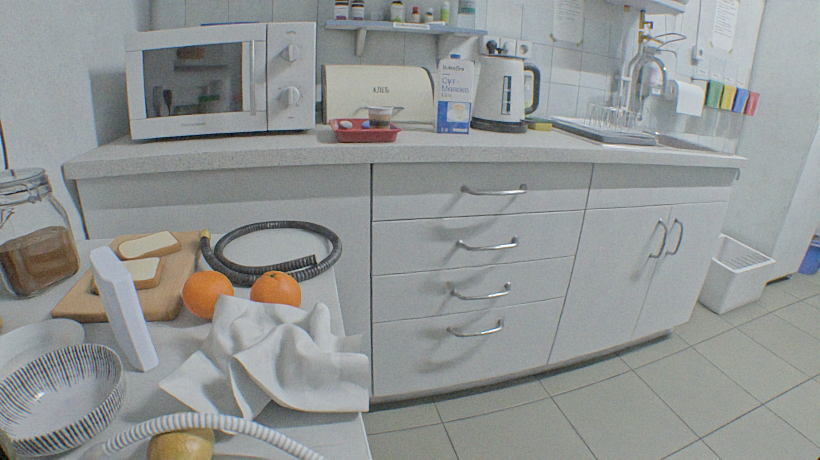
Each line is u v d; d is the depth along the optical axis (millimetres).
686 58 1656
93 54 750
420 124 1151
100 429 229
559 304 1176
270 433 243
